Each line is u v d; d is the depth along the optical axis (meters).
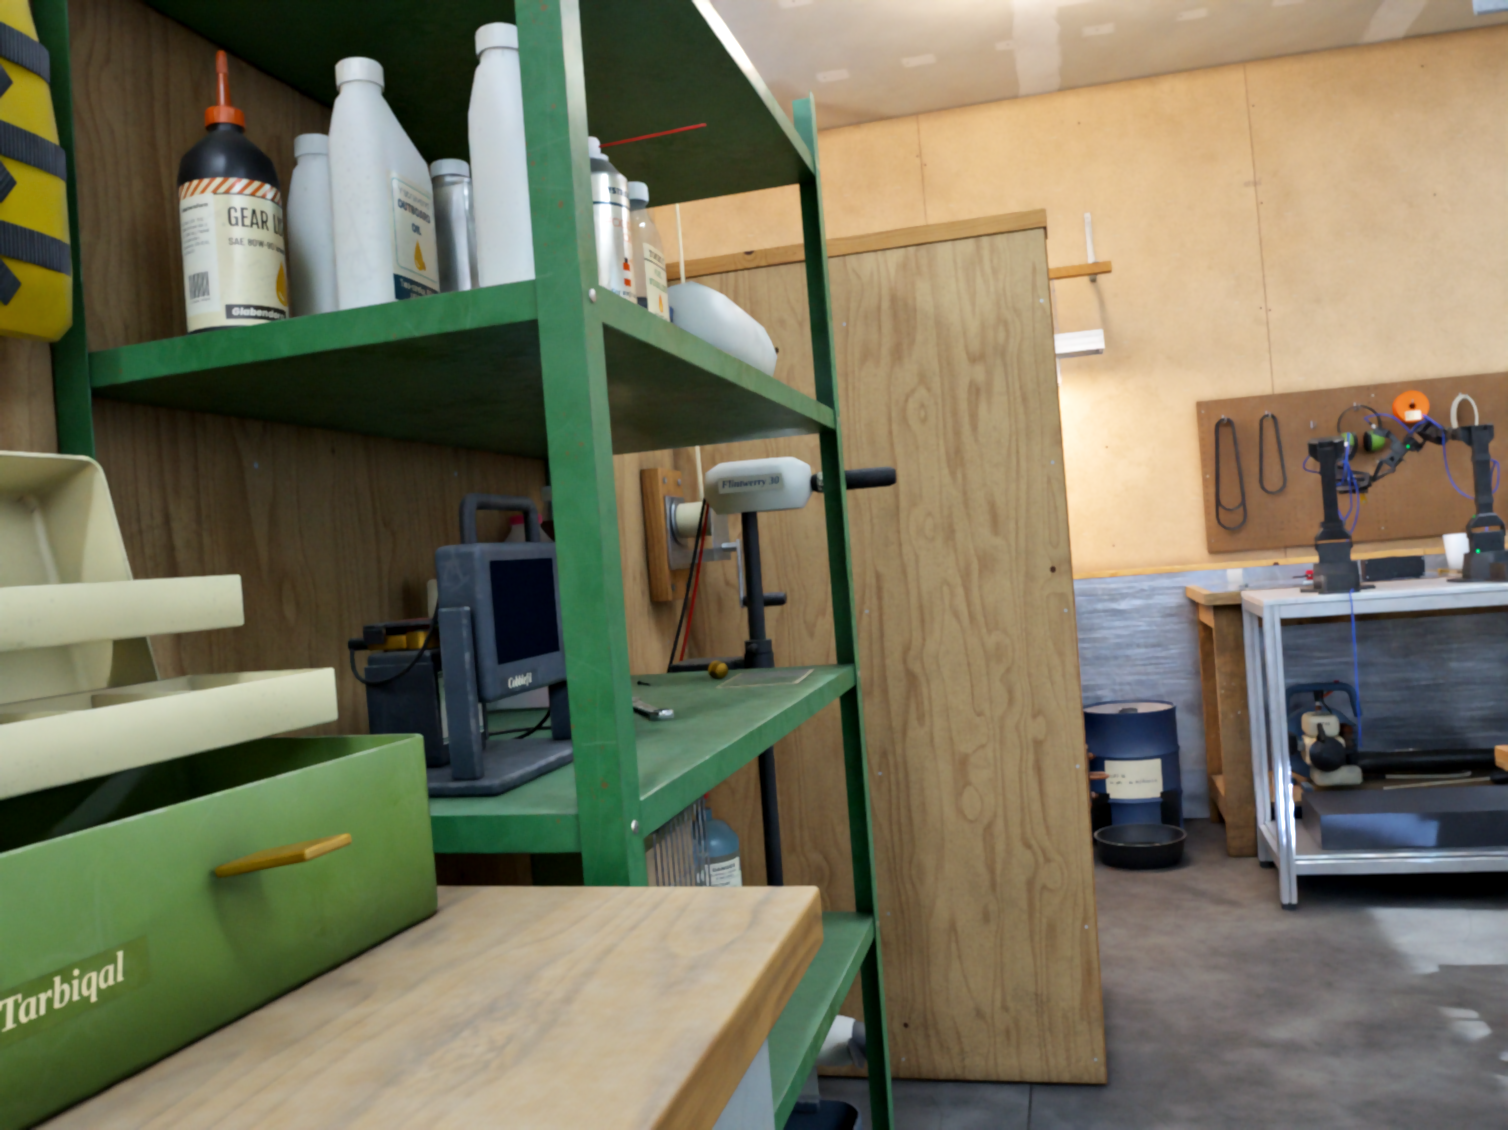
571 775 0.976
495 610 0.944
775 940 0.635
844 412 2.377
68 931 0.480
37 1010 0.463
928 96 4.354
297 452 1.240
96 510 0.821
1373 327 4.136
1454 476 4.061
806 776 2.423
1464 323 4.056
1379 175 4.111
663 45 1.241
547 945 0.656
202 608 0.729
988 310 2.296
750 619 1.969
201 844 0.554
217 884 0.561
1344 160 4.140
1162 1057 2.393
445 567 0.936
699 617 2.472
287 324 0.873
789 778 2.433
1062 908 2.297
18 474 0.791
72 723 0.555
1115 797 4.057
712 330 1.344
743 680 1.611
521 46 0.813
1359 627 4.155
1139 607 4.353
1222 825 4.204
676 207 2.316
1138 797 4.024
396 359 0.919
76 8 0.975
